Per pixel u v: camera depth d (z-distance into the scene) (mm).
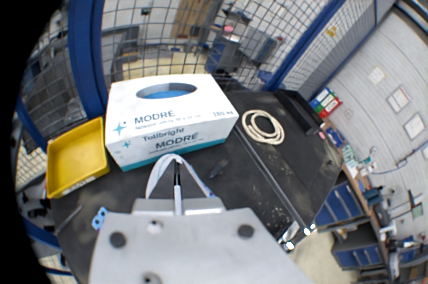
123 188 239
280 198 447
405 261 611
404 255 672
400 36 484
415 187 833
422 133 696
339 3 326
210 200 65
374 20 520
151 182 242
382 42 733
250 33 1750
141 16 1406
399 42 544
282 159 550
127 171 264
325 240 1599
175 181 99
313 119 934
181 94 356
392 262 685
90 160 206
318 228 1673
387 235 886
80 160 183
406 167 950
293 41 1601
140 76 1668
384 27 591
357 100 1307
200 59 2755
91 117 258
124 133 195
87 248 98
